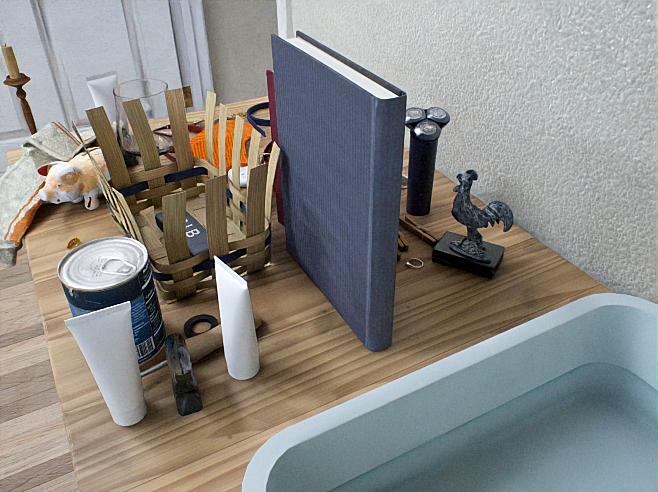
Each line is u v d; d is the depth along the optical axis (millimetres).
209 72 2464
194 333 674
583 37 687
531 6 741
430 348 655
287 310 709
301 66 598
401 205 895
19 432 1495
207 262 709
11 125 2228
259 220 716
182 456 550
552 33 724
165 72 2344
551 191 800
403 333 675
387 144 512
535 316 694
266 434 568
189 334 673
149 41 2260
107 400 558
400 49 1014
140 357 637
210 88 2502
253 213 704
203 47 2400
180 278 701
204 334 645
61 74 2208
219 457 548
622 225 714
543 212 825
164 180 883
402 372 628
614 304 529
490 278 746
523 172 837
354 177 564
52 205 912
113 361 534
